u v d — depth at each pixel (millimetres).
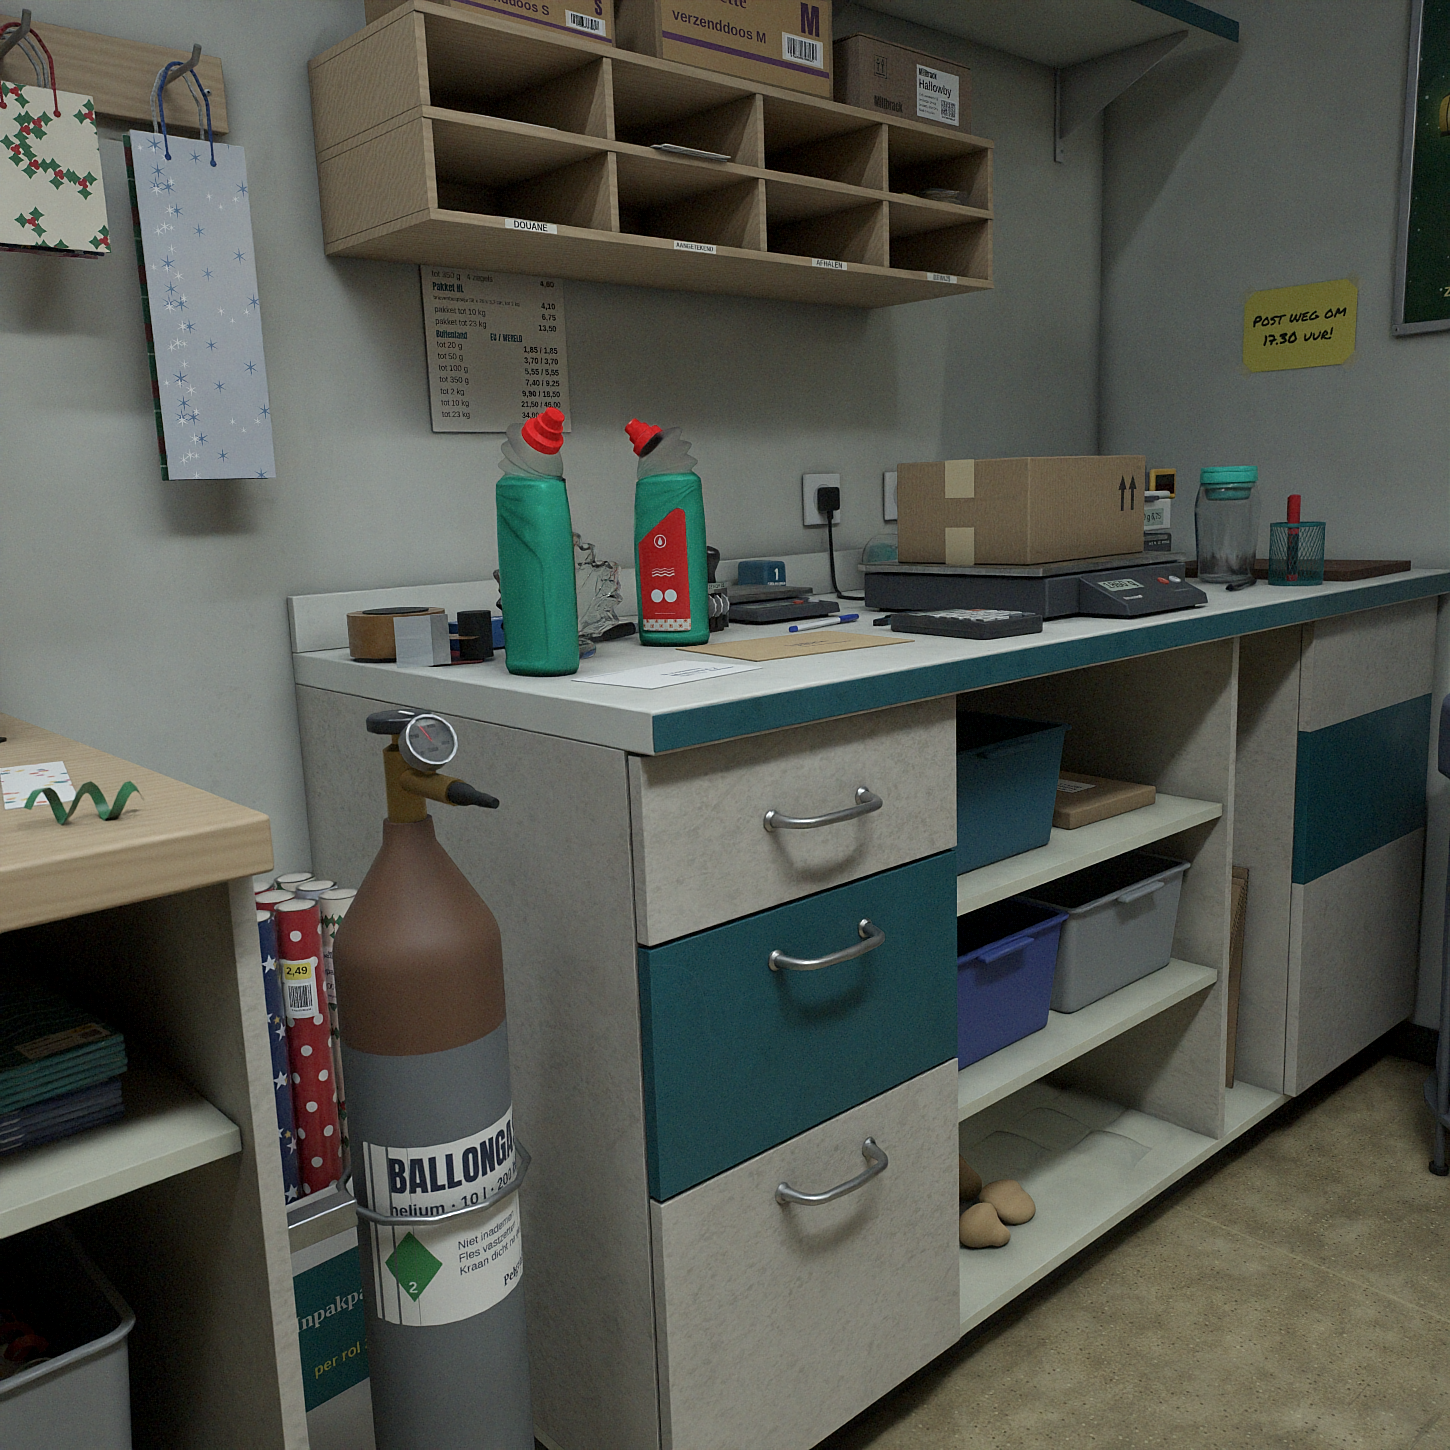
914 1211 1465
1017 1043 1723
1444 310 2243
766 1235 1304
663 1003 1179
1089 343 2714
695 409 2026
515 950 1329
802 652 1442
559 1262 1353
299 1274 1309
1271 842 2087
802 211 1945
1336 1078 2402
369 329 1656
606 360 1904
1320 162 2364
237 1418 1050
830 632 1628
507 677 1340
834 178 1950
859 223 1927
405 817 1079
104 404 1458
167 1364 1181
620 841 1166
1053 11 2227
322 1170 1334
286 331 1586
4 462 1399
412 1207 1081
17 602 1421
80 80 1394
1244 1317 1736
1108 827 1802
